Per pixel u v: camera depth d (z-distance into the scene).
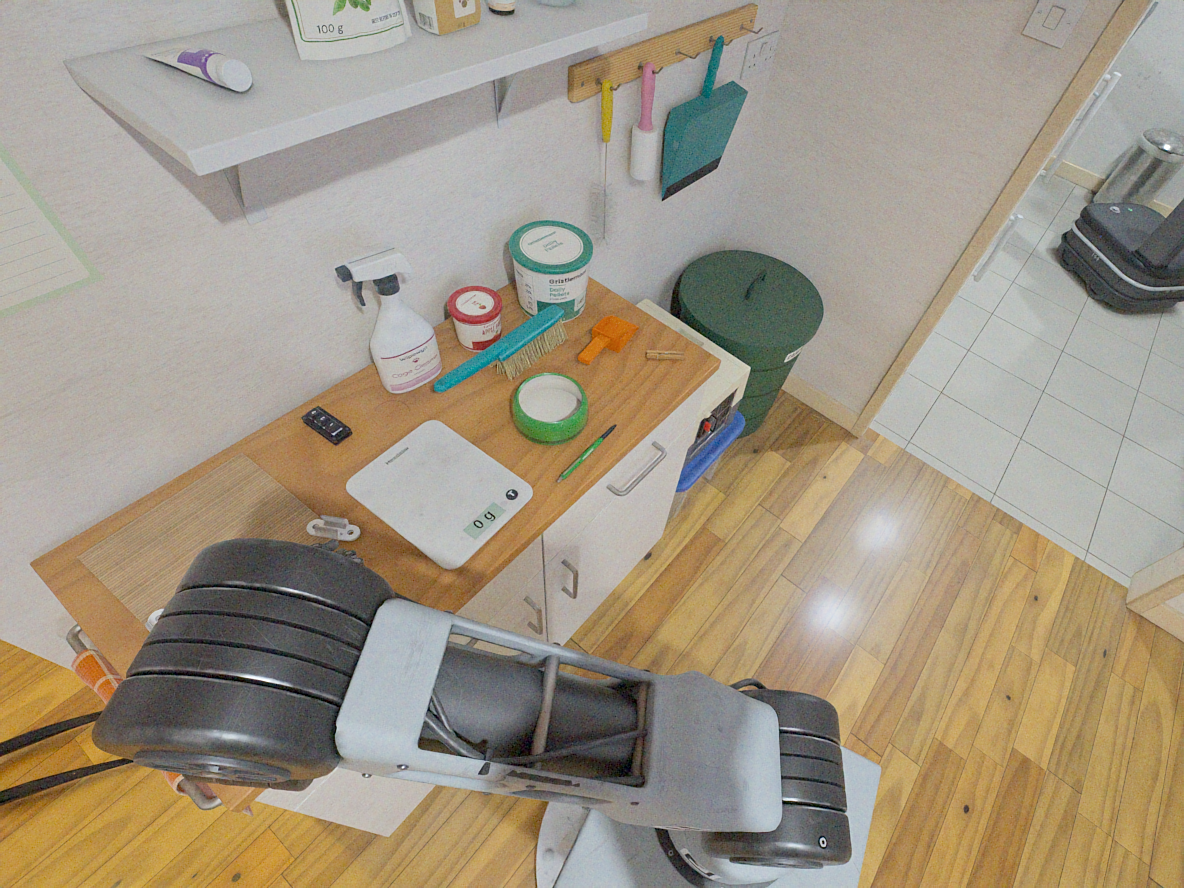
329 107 0.558
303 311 0.887
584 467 0.960
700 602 1.707
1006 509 2.067
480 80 0.667
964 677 1.682
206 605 0.271
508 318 1.139
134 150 0.623
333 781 0.841
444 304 1.114
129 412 0.769
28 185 0.573
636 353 1.130
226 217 0.729
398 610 0.318
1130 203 3.030
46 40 0.530
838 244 1.781
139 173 0.637
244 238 0.760
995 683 1.684
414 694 0.304
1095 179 3.611
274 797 0.726
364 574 0.309
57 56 0.541
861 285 1.814
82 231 0.626
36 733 1.263
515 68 0.695
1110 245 2.803
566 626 1.423
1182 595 1.770
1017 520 2.044
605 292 1.223
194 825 1.256
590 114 1.138
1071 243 3.006
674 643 1.626
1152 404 2.517
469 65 0.648
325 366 0.976
